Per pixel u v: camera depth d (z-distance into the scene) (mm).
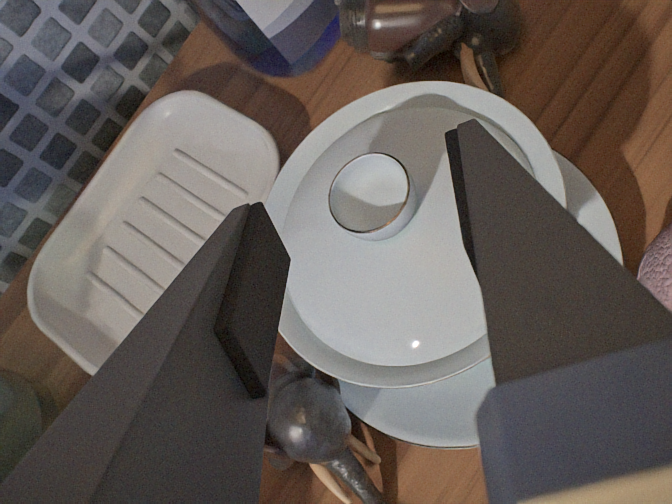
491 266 75
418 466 309
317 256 267
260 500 329
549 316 64
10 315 418
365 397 308
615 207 314
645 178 313
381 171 256
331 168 279
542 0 359
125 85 455
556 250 73
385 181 256
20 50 405
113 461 72
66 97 433
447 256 248
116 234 398
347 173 255
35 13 402
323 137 294
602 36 342
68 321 384
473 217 87
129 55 449
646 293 62
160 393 83
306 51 379
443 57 369
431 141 265
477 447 303
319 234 269
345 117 293
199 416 89
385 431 297
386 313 252
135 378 85
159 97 432
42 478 74
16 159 428
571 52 345
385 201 253
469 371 304
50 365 397
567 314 63
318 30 376
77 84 434
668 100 321
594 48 341
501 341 64
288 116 393
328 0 372
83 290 393
